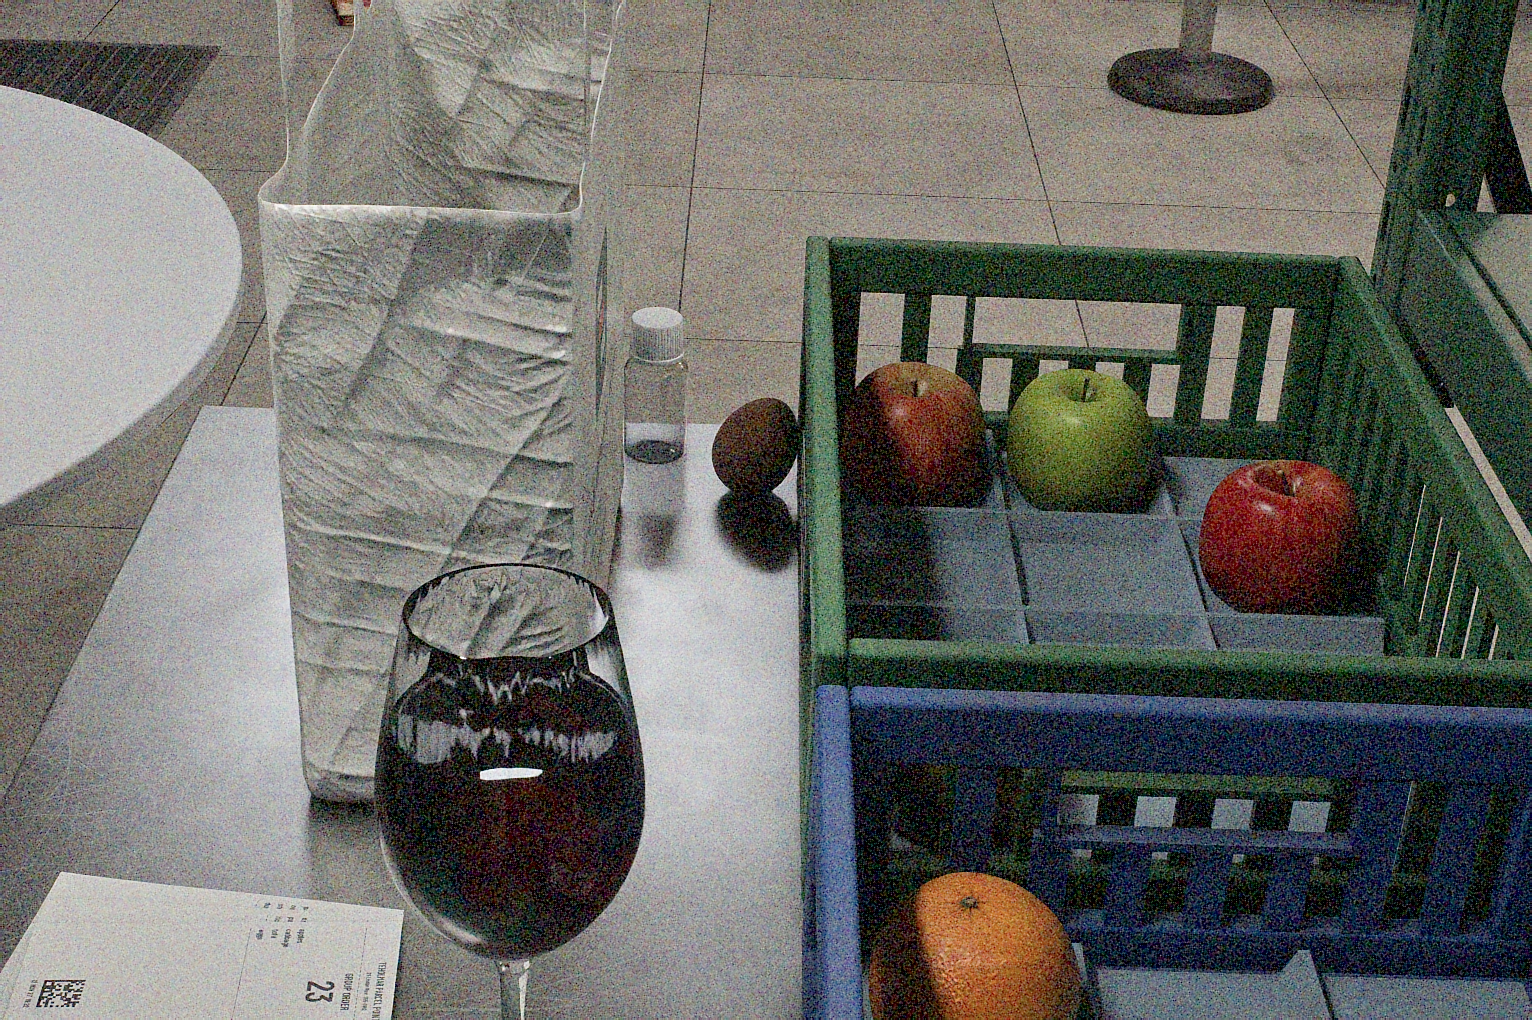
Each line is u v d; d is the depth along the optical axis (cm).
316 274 82.0
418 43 107.2
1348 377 114.5
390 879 90.1
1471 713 80.1
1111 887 83.5
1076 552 111.9
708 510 117.4
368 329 83.3
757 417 115.9
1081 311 338.2
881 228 363.9
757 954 87.0
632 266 346.5
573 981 85.2
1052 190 381.9
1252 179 390.3
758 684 103.3
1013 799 89.6
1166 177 389.5
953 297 340.9
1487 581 91.8
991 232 364.3
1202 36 424.9
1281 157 400.7
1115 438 112.1
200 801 94.0
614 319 108.8
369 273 82.2
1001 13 470.7
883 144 398.4
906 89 425.2
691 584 110.8
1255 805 86.3
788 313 333.4
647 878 90.8
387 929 86.7
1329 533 104.5
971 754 80.4
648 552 113.4
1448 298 108.5
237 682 101.8
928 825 89.4
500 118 108.8
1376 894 83.6
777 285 342.3
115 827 92.3
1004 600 106.3
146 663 102.9
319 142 91.5
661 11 462.6
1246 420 120.9
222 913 87.4
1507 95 436.6
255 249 346.7
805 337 111.4
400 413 85.0
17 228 161.9
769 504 118.2
